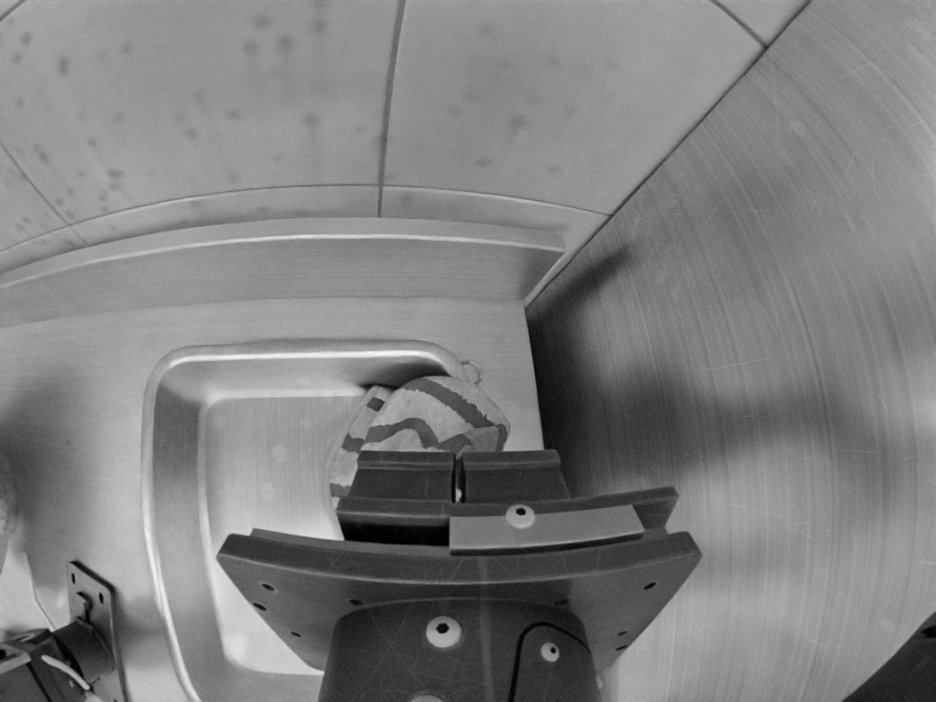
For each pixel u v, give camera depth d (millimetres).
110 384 235
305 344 236
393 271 284
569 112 170
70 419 208
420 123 176
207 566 217
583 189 242
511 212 270
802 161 96
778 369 132
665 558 51
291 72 125
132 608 178
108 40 53
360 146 188
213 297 276
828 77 58
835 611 68
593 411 311
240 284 265
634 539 59
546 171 223
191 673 141
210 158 163
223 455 253
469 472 84
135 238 188
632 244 247
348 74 135
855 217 76
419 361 261
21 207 102
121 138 115
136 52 71
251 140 161
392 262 271
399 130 180
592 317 310
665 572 53
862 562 64
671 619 183
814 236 102
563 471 363
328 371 259
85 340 234
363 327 317
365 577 51
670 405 216
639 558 53
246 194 205
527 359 348
